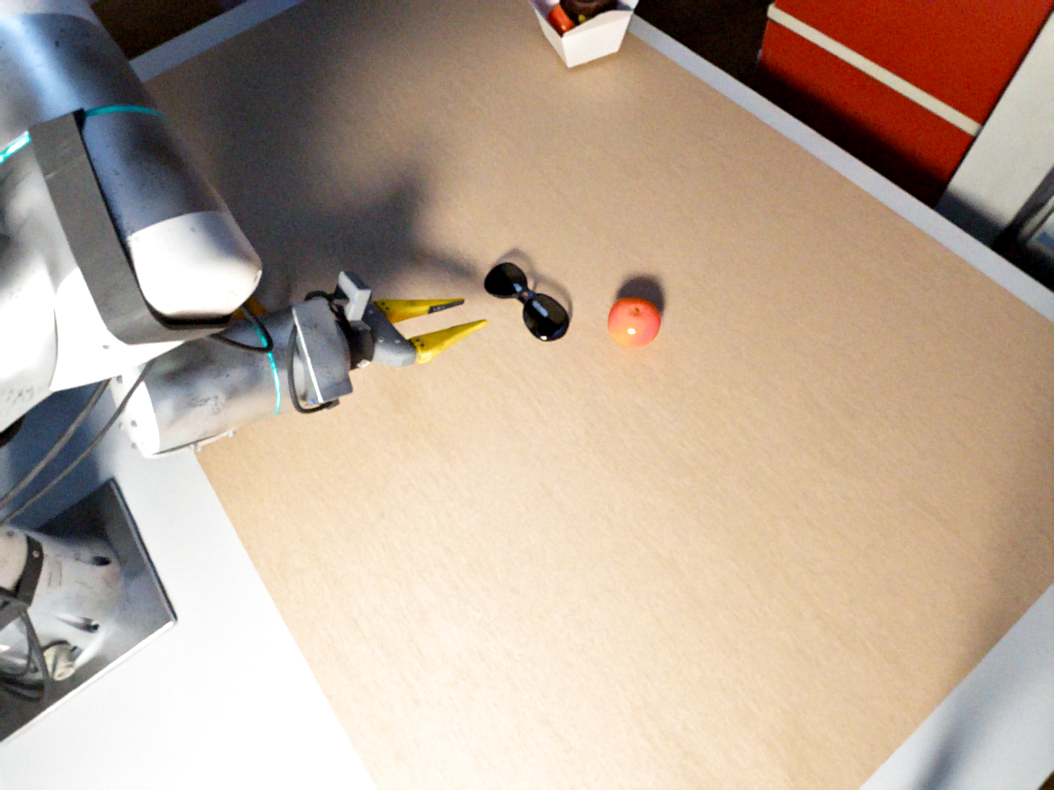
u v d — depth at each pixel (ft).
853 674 2.098
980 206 3.321
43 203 0.933
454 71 3.700
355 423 2.690
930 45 3.200
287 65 3.869
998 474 2.360
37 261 0.953
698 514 2.391
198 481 2.630
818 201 3.031
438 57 3.774
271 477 2.607
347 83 3.735
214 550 2.486
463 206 3.203
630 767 2.031
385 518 2.487
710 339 2.733
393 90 3.668
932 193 3.686
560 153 3.318
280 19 4.106
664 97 3.450
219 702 2.225
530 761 2.063
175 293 0.982
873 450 2.446
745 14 7.507
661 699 2.115
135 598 2.387
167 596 2.416
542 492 2.482
